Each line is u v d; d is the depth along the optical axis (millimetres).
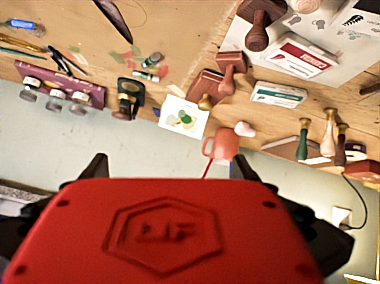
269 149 769
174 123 613
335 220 888
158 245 85
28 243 86
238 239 88
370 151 657
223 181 125
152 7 357
